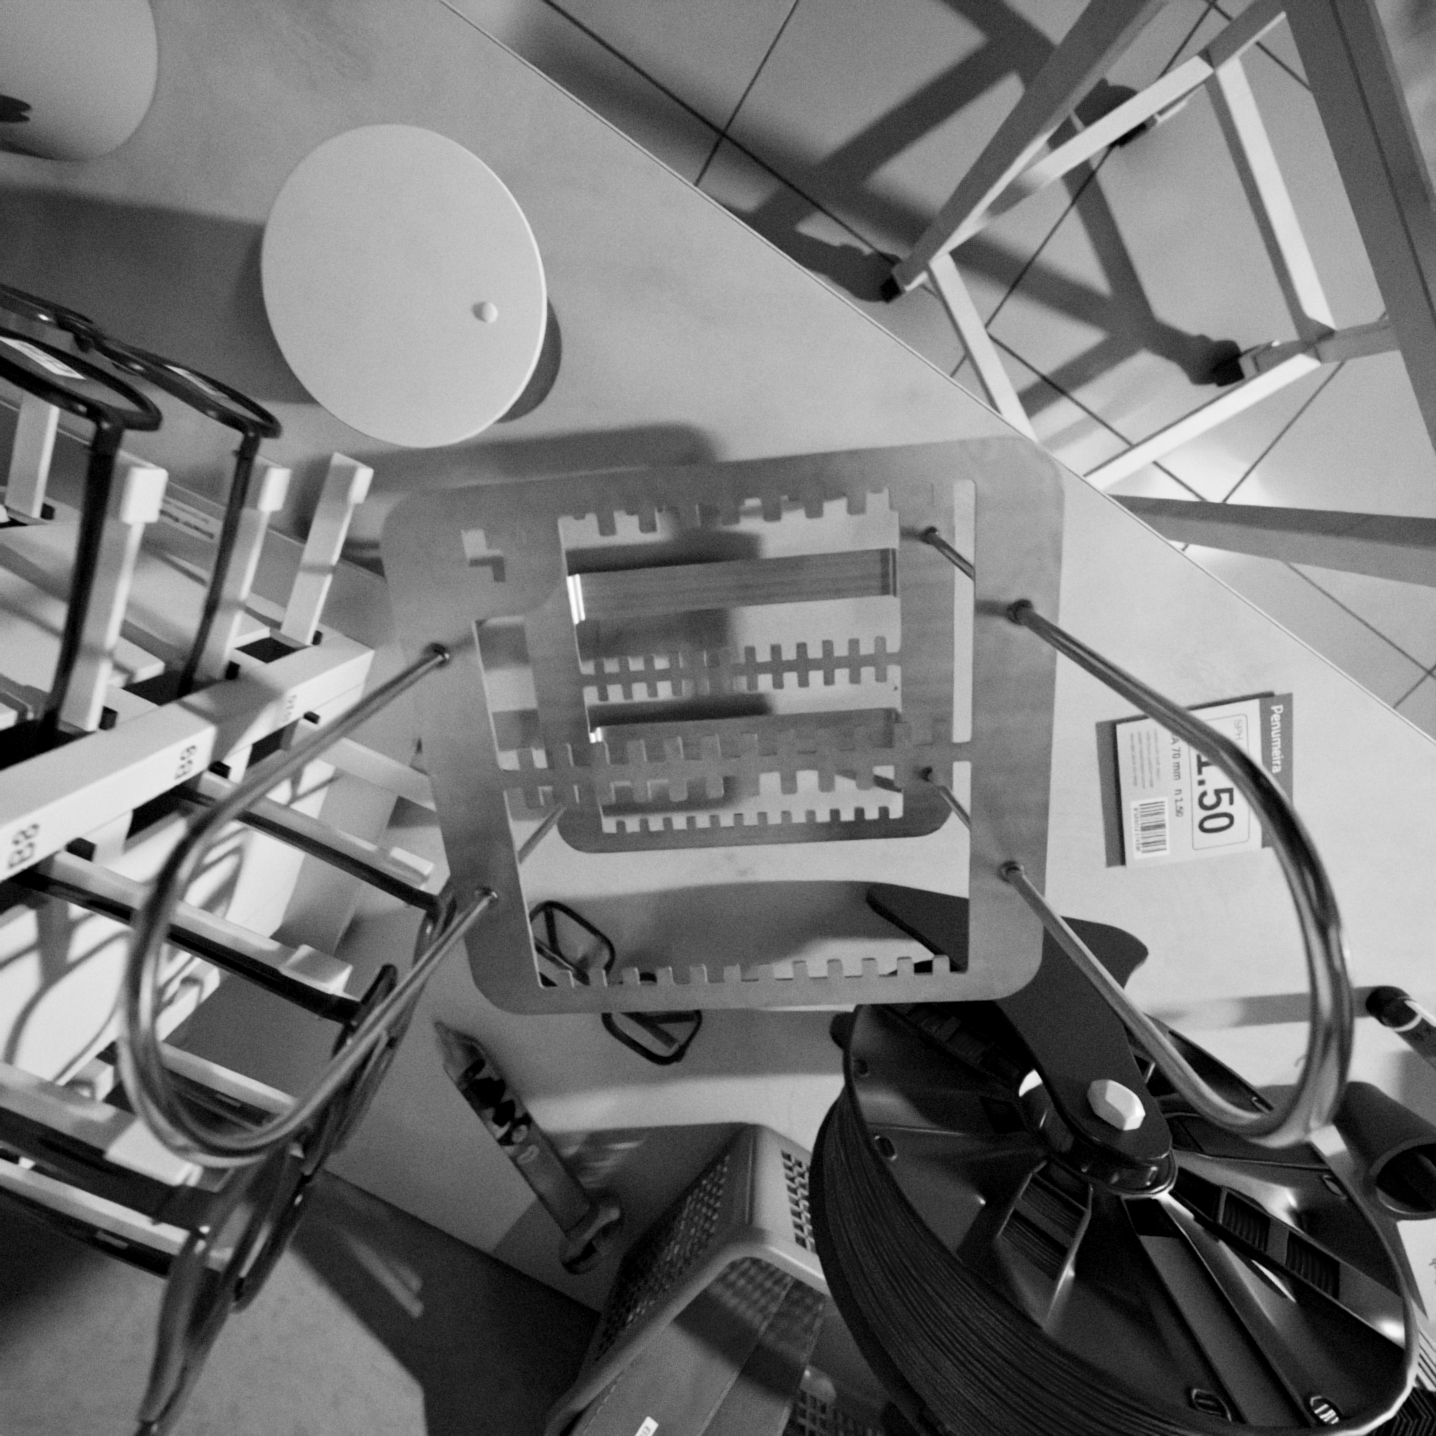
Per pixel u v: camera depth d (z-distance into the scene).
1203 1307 0.231
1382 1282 0.250
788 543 0.362
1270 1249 0.252
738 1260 0.462
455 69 0.312
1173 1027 0.432
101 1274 0.404
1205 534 0.616
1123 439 1.111
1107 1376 0.206
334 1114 0.212
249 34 0.312
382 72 0.314
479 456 0.359
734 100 1.011
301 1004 0.210
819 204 1.042
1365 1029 0.425
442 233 0.248
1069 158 0.839
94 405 0.192
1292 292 0.871
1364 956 0.411
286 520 0.373
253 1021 0.471
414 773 0.324
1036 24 0.966
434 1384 0.448
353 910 0.421
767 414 0.345
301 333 0.260
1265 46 0.959
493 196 0.244
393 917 0.441
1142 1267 0.240
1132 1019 0.161
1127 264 1.041
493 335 0.257
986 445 0.205
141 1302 0.404
